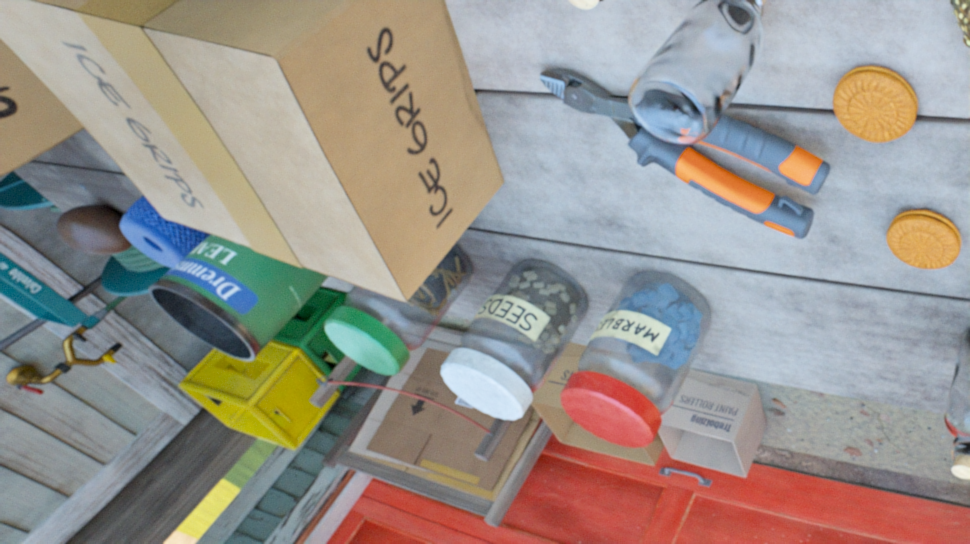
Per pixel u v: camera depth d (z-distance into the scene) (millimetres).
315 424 2717
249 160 432
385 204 448
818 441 2421
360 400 2946
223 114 405
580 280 631
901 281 507
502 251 641
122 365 2512
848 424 2288
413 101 452
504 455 2423
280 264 654
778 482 2579
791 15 393
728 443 2386
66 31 397
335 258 481
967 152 418
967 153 419
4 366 2244
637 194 530
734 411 2218
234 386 2540
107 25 378
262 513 2600
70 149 804
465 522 2606
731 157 477
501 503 2325
